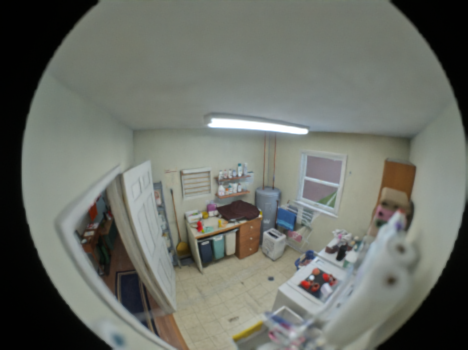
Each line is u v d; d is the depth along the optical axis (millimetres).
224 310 1468
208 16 138
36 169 83
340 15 100
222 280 2061
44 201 103
